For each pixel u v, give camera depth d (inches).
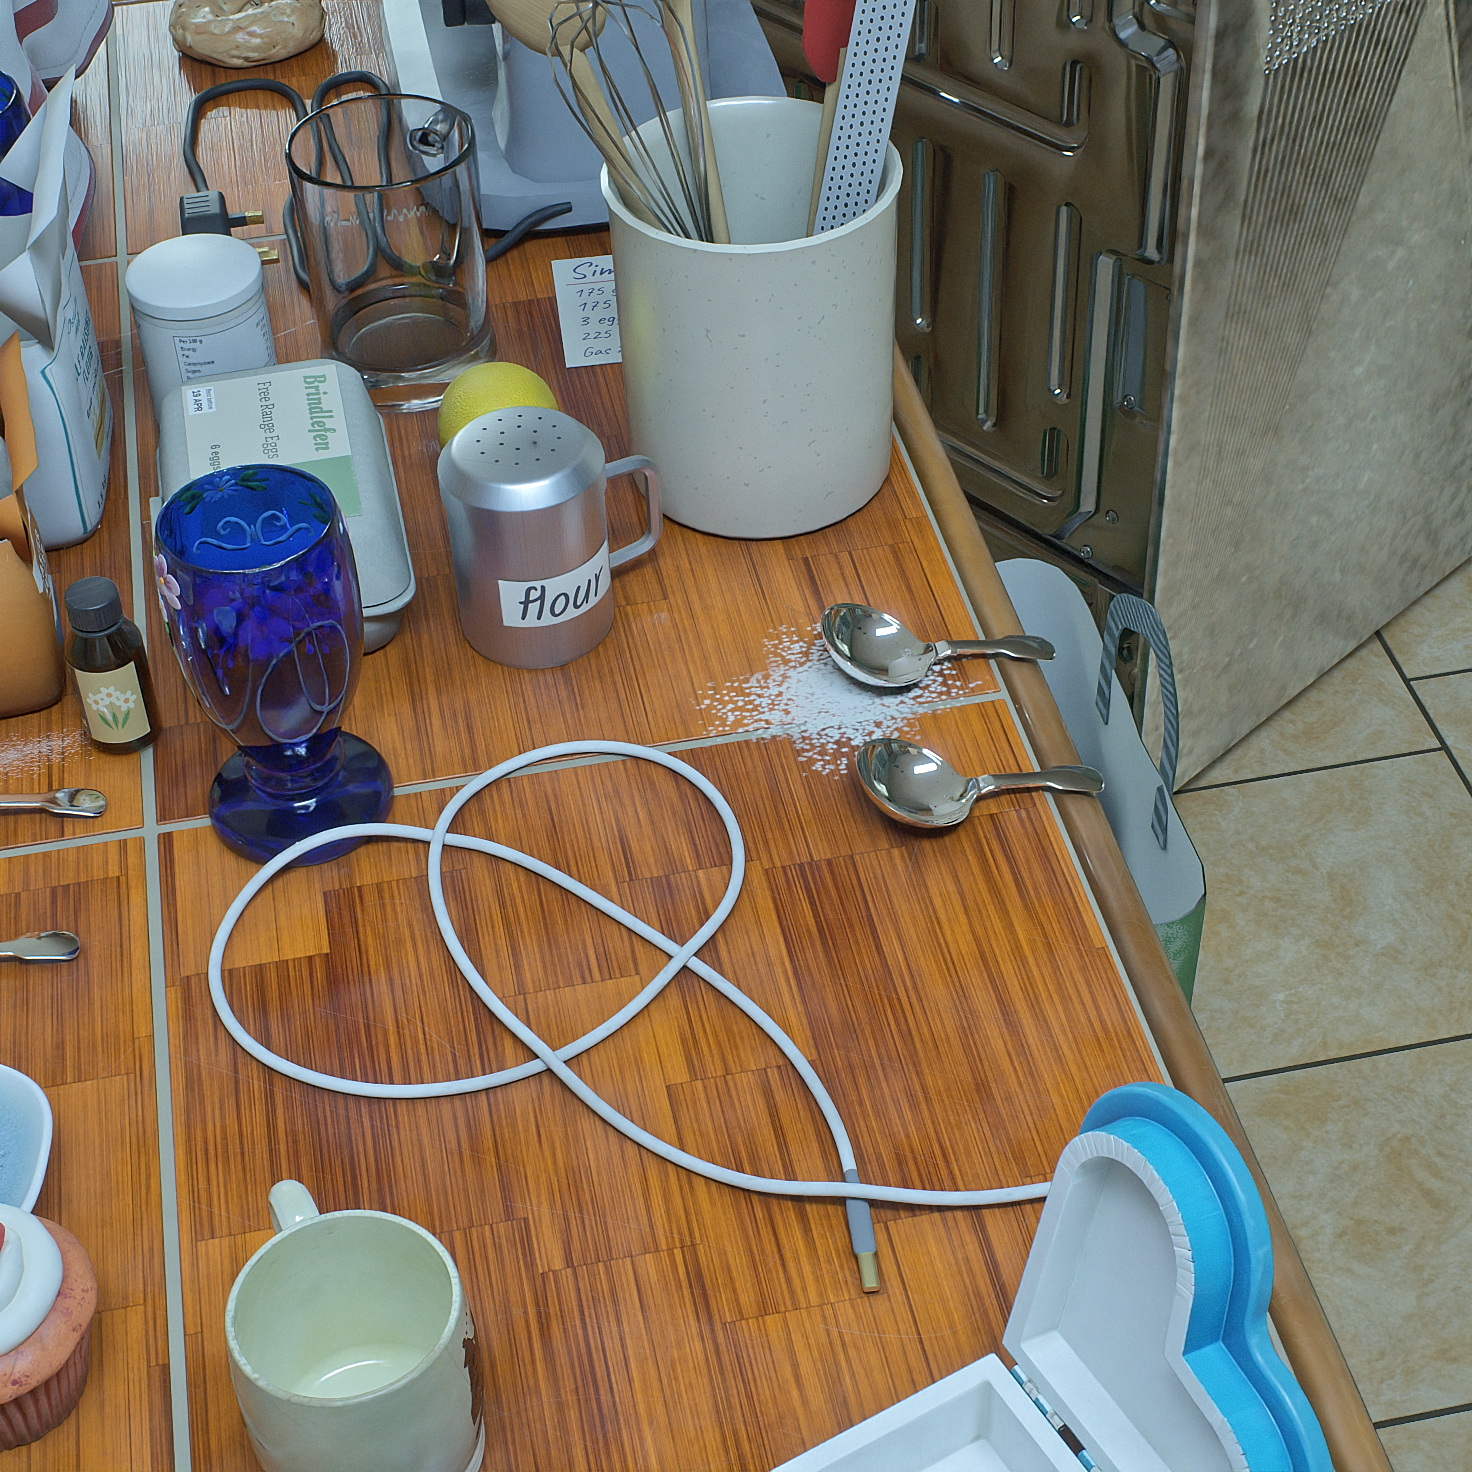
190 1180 37.36
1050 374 82.51
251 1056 39.04
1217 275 76.69
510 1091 38.38
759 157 47.63
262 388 46.99
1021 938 40.29
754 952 40.26
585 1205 36.81
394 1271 33.76
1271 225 77.56
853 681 44.77
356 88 60.68
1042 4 74.81
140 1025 39.57
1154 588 83.47
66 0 56.01
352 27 62.90
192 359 48.70
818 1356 34.85
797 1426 34.07
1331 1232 79.27
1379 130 79.51
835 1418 34.14
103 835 42.70
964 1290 35.54
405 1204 36.93
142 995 40.02
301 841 41.51
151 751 44.16
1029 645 45.09
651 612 46.35
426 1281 33.59
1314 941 88.04
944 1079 38.28
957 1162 37.15
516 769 43.54
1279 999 86.20
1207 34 70.61
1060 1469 31.67
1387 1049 84.55
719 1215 36.61
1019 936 40.32
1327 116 76.89
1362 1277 78.02
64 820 42.92
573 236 55.62
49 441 46.39
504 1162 37.42
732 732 43.98
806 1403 34.32
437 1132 37.86
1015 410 84.50
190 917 41.20
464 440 43.80
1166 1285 30.63
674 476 47.26
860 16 43.71
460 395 47.84
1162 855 76.57
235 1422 34.39
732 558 47.39
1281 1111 82.76
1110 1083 38.12
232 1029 39.21
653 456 47.43
